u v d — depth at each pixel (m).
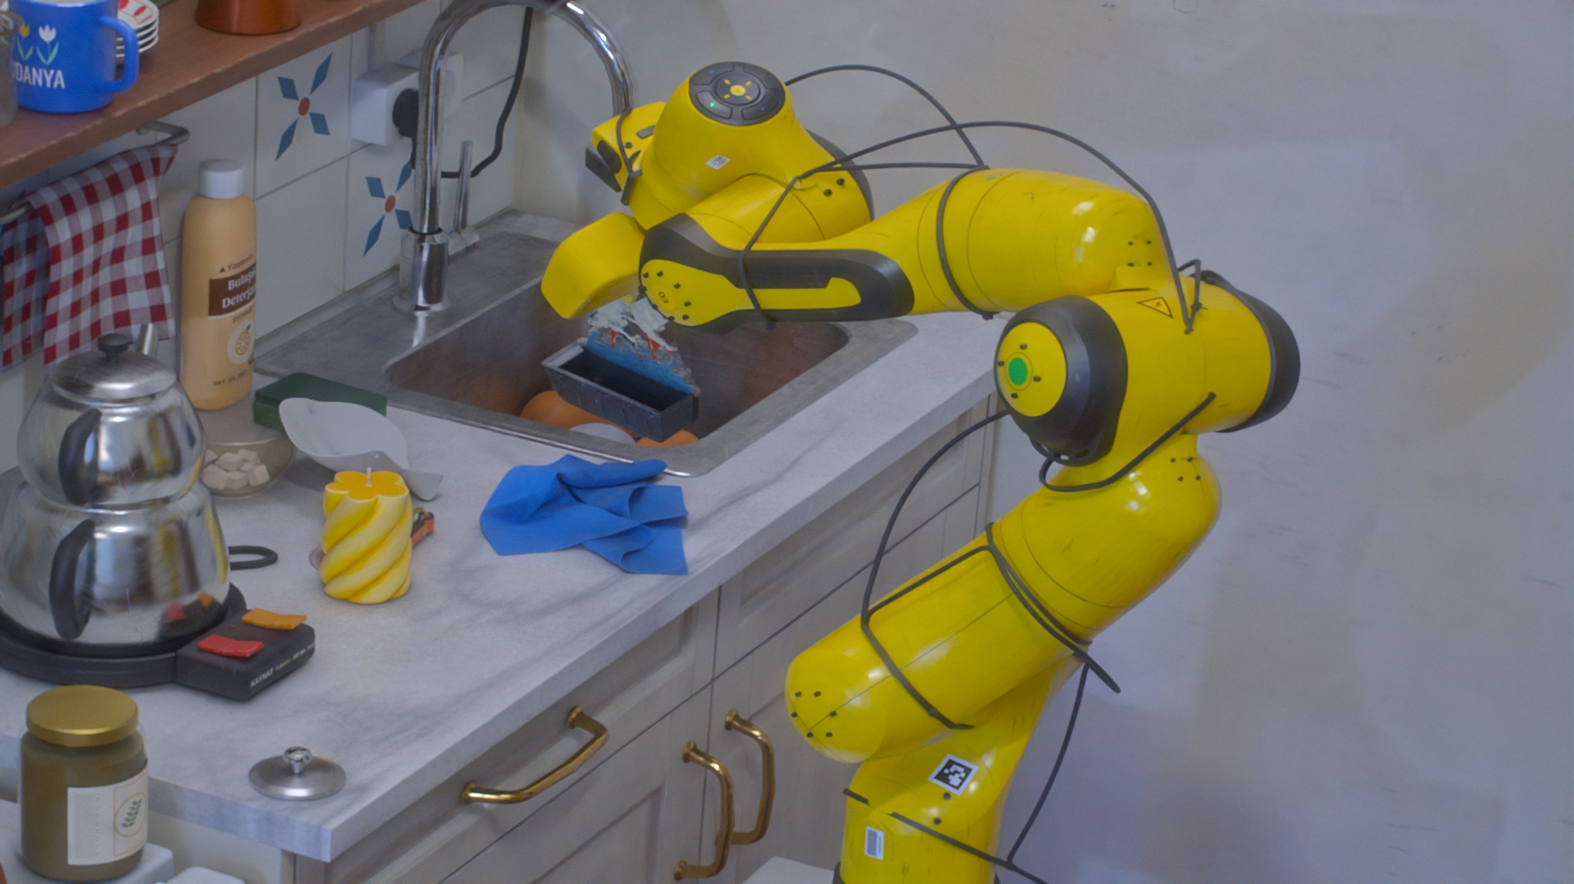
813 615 4.087
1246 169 4.155
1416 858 4.360
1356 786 4.358
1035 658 3.150
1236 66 4.119
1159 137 4.182
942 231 3.140
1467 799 4.309
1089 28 4.170
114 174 3.736
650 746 3.849
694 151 3.329
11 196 3.718
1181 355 3.014
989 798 3.275
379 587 3.633
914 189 4.319
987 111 4.251
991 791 3.275
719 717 3.962
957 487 4.315
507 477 3.796
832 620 4.130
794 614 4.047
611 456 3.938
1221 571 4.332
